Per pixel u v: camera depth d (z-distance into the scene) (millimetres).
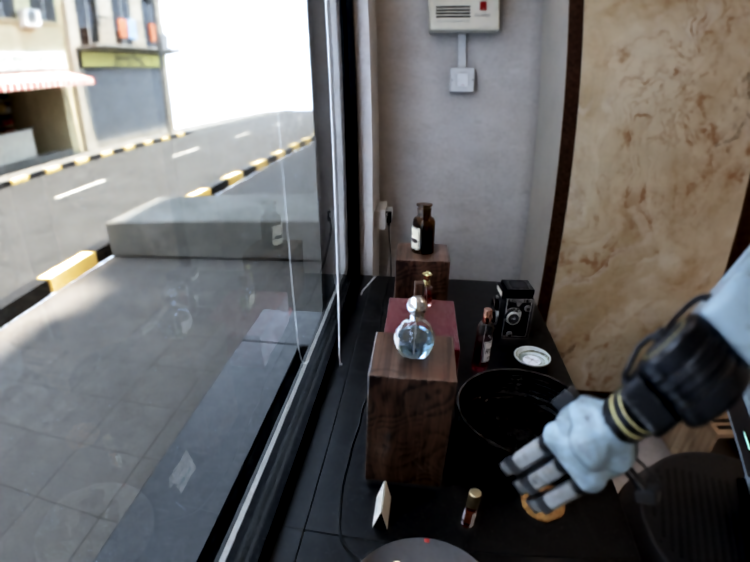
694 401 321
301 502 763
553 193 1373
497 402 954
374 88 1491
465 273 1893
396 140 1726
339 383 1077
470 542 654
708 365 313
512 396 959
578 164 1295
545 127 1442
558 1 1184
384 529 697
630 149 1224
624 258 1377
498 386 965
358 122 1428
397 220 1871
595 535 623
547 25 1325
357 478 804
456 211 1787
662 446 1415
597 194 1317
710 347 316
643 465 410
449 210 1794
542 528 656
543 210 1492
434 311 1161
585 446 417
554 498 465
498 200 1721
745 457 608
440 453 729
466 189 1737
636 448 417
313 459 857
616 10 1059
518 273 1828
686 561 749
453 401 677
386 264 1971
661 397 370
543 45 1395
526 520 675
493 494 735
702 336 321
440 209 1802
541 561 602
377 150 1665
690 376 322
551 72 1331
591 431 423
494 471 783
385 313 1382
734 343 315
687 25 1007
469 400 947
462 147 1669
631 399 386
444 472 796
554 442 447
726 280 341
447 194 1767
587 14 1092
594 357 1562
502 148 1628
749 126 1063
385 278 1625
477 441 783
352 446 876
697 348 320
